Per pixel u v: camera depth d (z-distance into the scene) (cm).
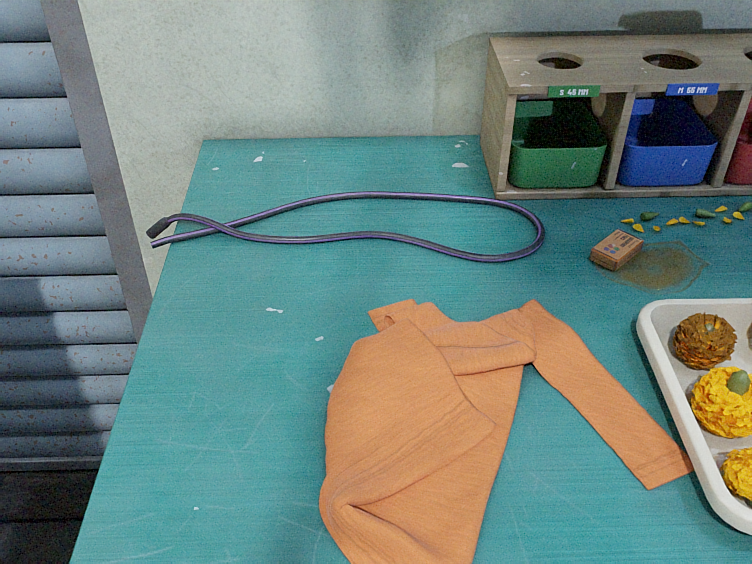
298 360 63.1
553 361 62.0
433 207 81.4
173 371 62.1
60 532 135.8
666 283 70.8
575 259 73.9
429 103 92.1
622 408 58.4
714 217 79.5
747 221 78.9
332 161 89.3
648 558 48.6
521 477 53.7
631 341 64.6
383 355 59.9
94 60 87.6
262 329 66.1
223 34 86.0
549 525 50.6
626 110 76.0
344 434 55.4
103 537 50.1
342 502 48.6
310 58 88.1
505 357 60.0
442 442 55.3
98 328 123.8
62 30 89.3
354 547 48.6
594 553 48.9
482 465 53.9
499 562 48.5
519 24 86.2
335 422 56.1
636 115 89.2
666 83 74.2
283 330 66.0
